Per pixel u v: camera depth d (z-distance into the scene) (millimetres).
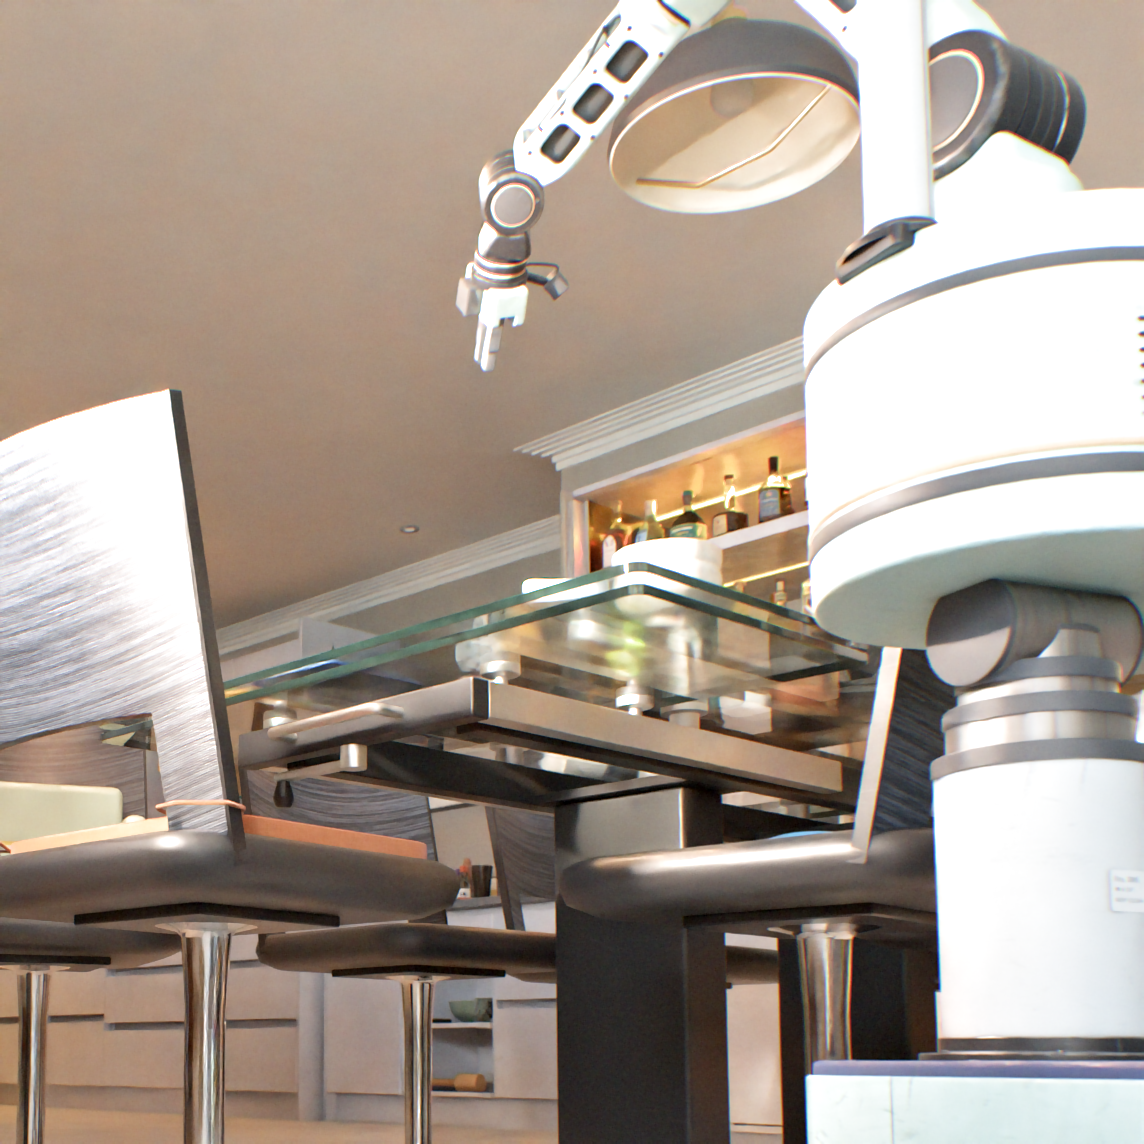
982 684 1268
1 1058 8573
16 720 1713
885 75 1261
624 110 2641
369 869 1679
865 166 1274
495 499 6214
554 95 1800
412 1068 2769
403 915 1796
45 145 3848
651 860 1667
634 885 1681
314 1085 6687
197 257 4375
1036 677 1240
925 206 1246
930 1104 1157
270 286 4533
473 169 3931
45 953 2485
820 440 1318
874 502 1238
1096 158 3855
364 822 3088
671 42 1697
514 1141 5001
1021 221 1176
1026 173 1292
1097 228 1159
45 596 1649
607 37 1752
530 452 5697
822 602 1322
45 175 3978
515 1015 5871
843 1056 1719
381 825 3103
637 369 5046
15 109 3704
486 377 5116
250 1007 6927
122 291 4572
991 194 1296
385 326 4771
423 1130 2755
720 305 4617
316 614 7671
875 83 1267
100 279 4503
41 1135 2585
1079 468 1142
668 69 2559
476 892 6105
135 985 7630
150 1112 7556
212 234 4252
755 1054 4493
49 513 1630
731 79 2666
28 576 1664
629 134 2803
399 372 5086
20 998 2606
